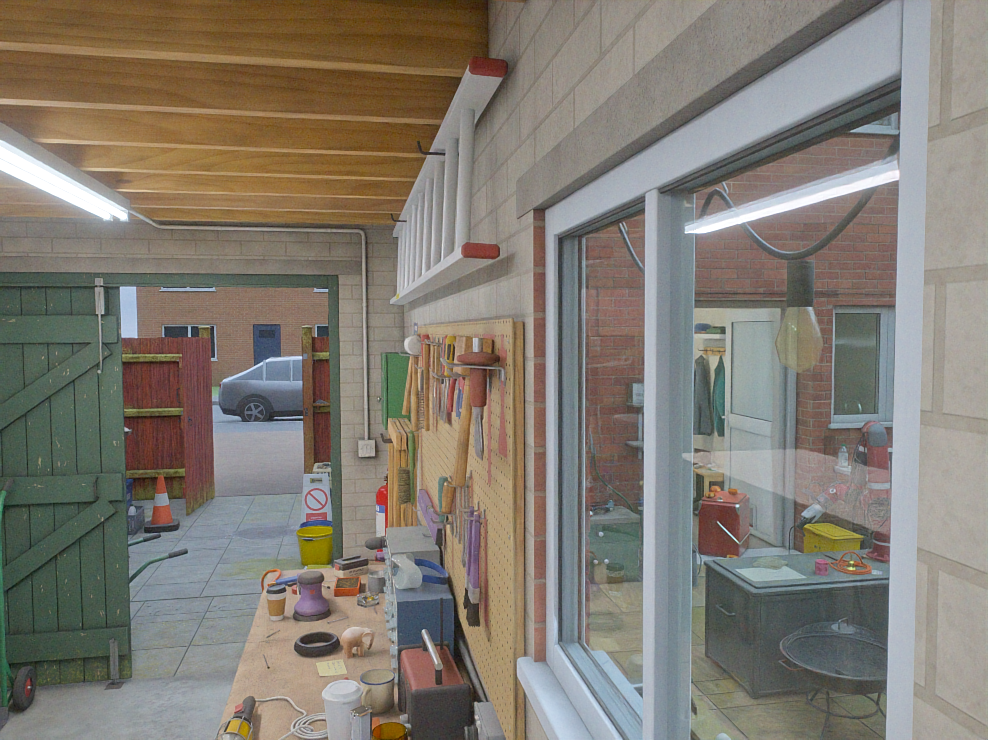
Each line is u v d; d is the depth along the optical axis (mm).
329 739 1799
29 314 3981
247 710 1873
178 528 7412
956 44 396
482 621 1706
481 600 1715
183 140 2306
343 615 2632
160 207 3460
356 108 2009
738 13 607
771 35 561
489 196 1682
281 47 1588
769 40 564
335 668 2216
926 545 422
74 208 3720
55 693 4044
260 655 2309
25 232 3888
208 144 2320
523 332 1368
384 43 1626
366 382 4228
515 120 1415
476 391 1419
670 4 740
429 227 2359
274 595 2568
